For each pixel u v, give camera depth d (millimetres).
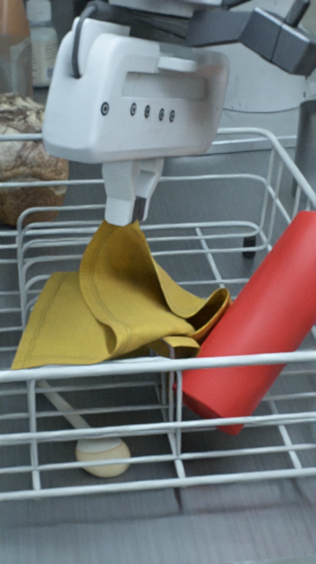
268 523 675
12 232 990
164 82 667
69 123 593
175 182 1167
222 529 669
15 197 1024
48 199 1033
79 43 580
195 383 686
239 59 1319
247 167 1212
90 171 1189
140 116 639
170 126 686
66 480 708
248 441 751
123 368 616
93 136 590
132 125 631
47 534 661
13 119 1048
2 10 1283
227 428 697
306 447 710
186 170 1199
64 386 767
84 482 707
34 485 672
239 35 627
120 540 658
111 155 615
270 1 1283
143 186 704
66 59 593
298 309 700
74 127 592
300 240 713
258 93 1328
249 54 1312
